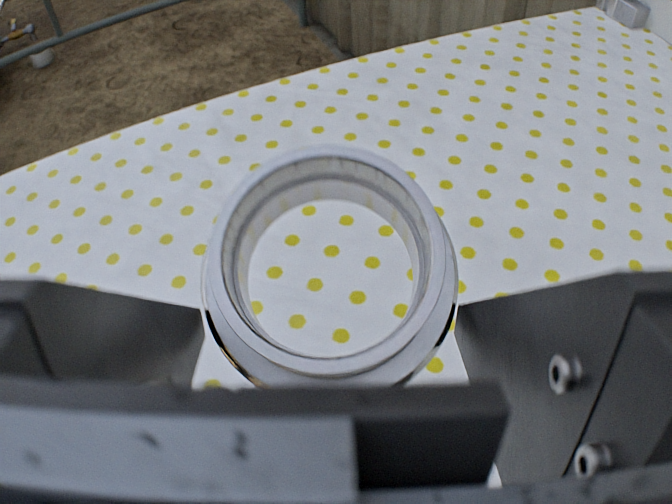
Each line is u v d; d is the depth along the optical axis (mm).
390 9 1626
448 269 151
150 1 2553
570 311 78
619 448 62
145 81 2047
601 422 67
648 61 657
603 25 720
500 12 1102
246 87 1965
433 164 534
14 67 2257
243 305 142
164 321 116
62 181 550
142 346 101
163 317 115
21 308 59
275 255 470
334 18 2070
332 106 602
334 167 145
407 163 537
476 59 657
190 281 457
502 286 438
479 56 661
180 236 490
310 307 435
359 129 574
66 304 70
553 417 83
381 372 144
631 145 545
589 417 71
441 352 404
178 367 126
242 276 151
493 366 117
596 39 692
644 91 611
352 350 409
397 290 441
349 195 160
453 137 560
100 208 519
